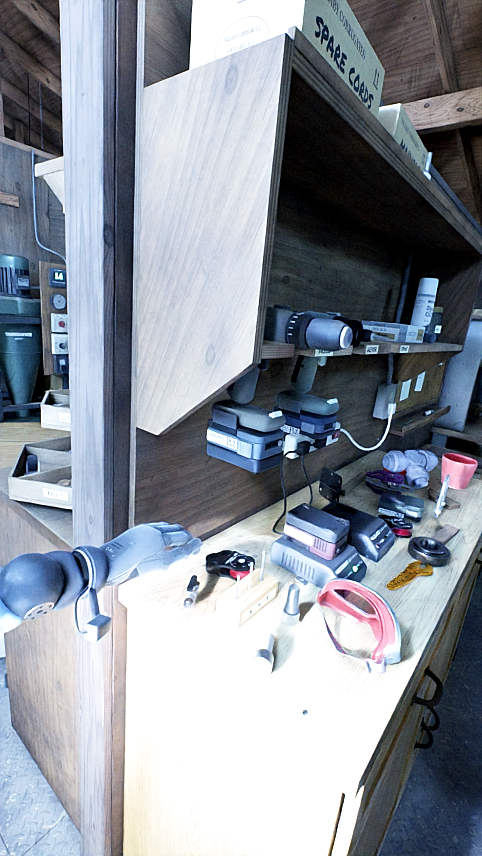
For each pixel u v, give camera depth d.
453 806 1.239
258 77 0.418
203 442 0.790
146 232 0.563
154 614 0.668
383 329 1.044
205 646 0.615
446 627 0.945
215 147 0.466
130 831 0.905
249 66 0.423
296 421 0.780
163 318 0.568
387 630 0.599
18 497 0.935
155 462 0.704
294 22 0.446
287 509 1.077
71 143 0.557
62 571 0.489
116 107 0.520
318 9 0.459
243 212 0.456
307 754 0.497
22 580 0.432
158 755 0.771
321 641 0.647
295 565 0.801
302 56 0.423
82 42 0.509
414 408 1.918
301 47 0.418
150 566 0.551
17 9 3.064
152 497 0.719
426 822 1.191
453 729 1.479
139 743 0.812
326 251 0.969
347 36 0.520
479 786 1.301
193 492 0.804
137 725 0.806
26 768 1.222
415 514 1.072
